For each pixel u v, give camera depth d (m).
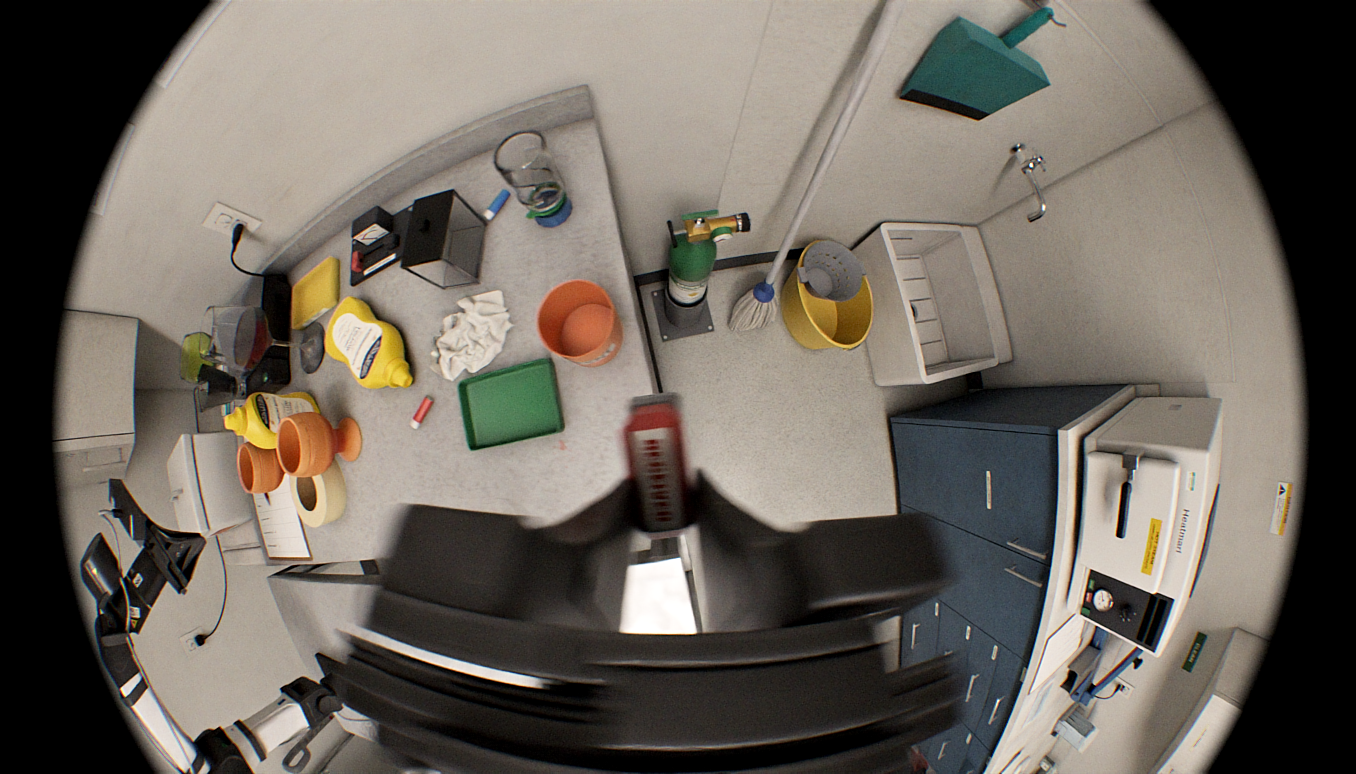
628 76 0.360
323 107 0.174
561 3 0.205
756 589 0.057
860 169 0.688
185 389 0.387
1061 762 0.484
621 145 0.523
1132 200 0.304
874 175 0.716
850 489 1.382
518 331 0.427
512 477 0.435
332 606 0.402
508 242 0.420
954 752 0.804
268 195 0.223
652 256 1.078
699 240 0.684
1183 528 0.171
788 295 1.211
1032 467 0.612
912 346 1.053
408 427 0.425
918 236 1.092
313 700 0.277
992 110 0.344
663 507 0.123
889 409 1.375
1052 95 0.242
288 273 0.394
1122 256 0.429
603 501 0.102
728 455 1.355
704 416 1.344
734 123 0.509
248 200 0.196
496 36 0.222
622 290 0.430
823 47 0.315
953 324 1.254
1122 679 0.374
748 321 1.243
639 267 1.145
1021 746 0.544
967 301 1.131
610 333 0.348
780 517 1.374
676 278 0.857
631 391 0.436
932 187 0.762
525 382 0.426
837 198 0.845
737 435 1.353
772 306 1.151
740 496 1.364
